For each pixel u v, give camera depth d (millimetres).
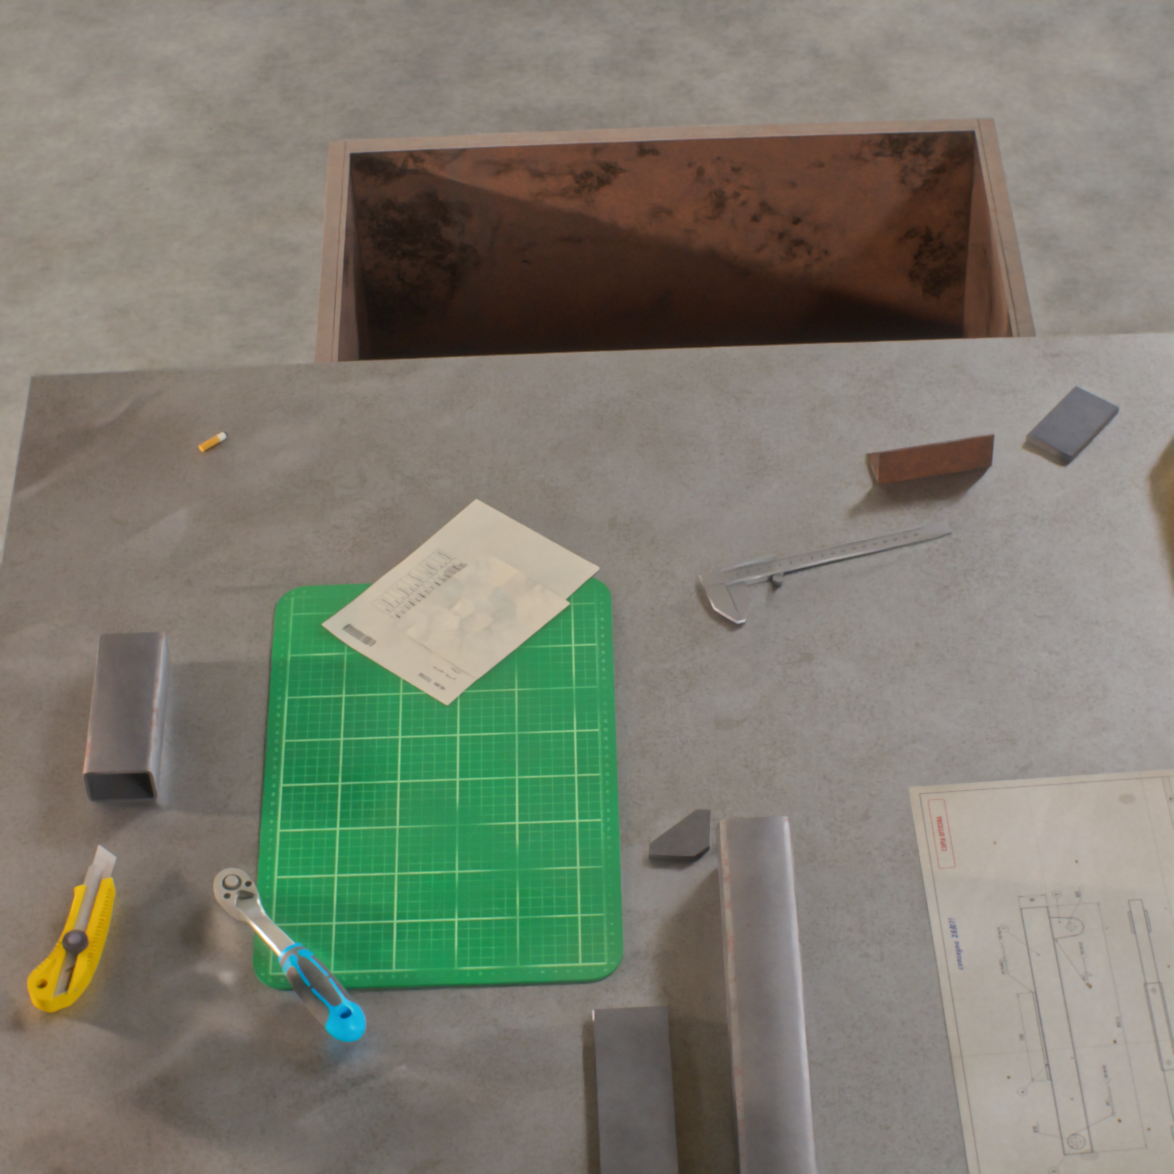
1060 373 2914
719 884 2492
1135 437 2850
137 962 2471
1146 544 2753
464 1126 2351
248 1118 2362
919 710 2627
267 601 2745
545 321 3842
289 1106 2369
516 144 3634
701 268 3781
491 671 2673
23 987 2456
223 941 2483
